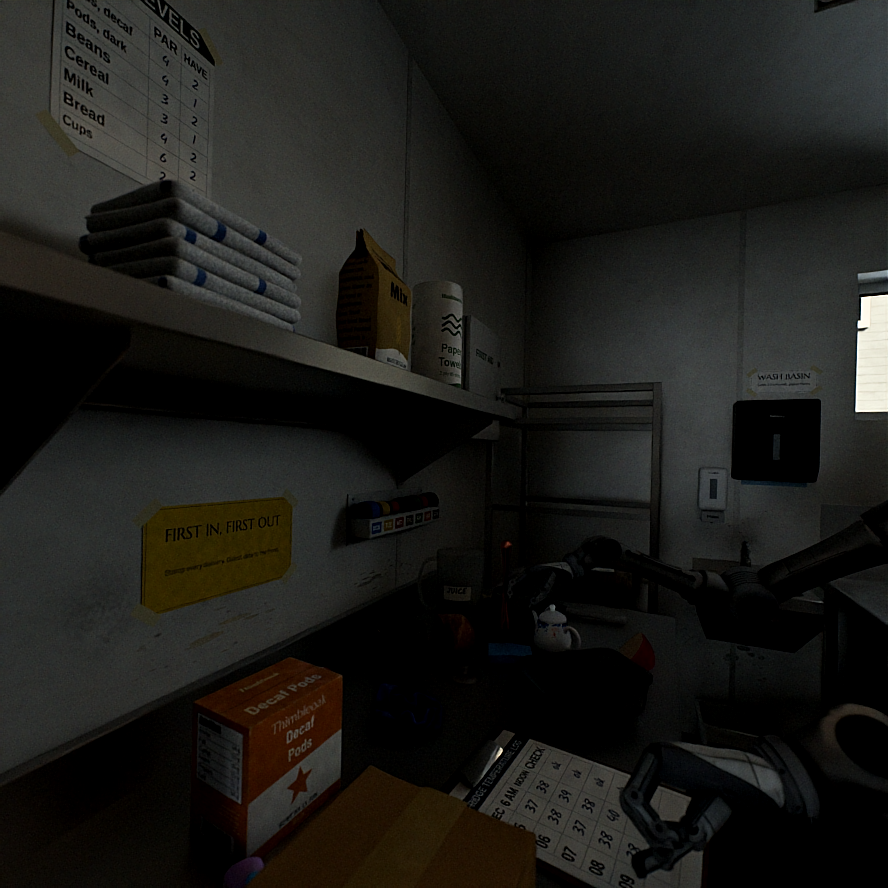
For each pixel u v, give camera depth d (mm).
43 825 543
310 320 970
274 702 568
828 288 1941
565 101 1470
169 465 700
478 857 390
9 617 532
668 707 877
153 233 464
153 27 662
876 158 1717
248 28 811
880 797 412
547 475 2458
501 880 370
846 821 1790
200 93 729
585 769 688
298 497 951
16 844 520
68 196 574
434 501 1369
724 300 2105
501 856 392
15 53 526
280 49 877
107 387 619
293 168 914
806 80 1374
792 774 432
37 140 546
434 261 1471
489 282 1920
